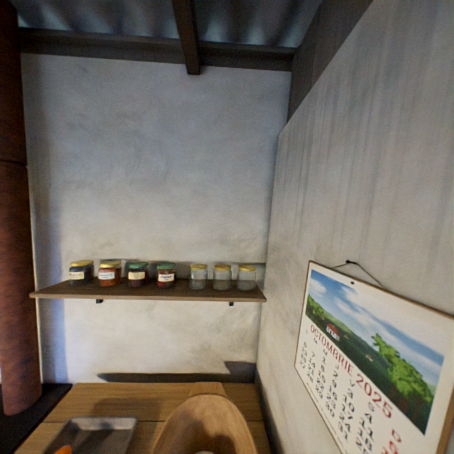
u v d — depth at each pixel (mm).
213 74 763
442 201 198
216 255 859
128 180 804
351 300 313
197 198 824
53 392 858
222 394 695
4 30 613
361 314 290
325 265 399
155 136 785
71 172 792
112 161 792
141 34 756
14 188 673
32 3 645
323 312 387
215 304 890
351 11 418
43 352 890
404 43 251
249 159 811
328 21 512
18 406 753
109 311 875
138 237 836
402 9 257
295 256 549
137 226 830
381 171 275
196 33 616
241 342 919
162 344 906
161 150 793
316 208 449
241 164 812
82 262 731
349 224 334
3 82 621
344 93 371
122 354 905
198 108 777
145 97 765
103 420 652
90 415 690
